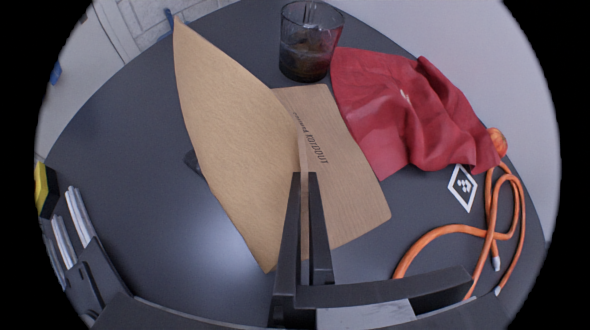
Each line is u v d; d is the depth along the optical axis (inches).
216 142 4.54
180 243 7.33
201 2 28.59
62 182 6.86
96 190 7.30
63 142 7.65
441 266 8.20
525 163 10.49
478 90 11.30
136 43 24.44
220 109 4.35
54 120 17.04
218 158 4.62
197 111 4.53
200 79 4.31
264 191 4.85
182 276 6.85
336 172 7.99
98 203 7.12
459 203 9.60
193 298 6.60
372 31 14.28
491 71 9.32
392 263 8.08
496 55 8.13
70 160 7.43
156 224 7.41
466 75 11.38
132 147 8.41
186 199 8.00
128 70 10.13
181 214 7.75
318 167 7.54
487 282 7.97
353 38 13.36
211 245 7.51
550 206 8.52
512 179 10.20
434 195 9.54
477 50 9.22
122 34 20.32
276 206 4.95
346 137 9.70
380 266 7.99
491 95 10.54
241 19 12.82
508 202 10.31
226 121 4.43
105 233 6.72
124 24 19.23
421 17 10.80
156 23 24.81
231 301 6.81
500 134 9.25
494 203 8.96
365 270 7.87
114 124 8.68
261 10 13.57
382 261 8.08
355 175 8.57
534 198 10.65
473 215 9.46
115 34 19.13
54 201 6.02
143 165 8.20
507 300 7.41
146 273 6.57
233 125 4.47
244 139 4.60
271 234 4.73
